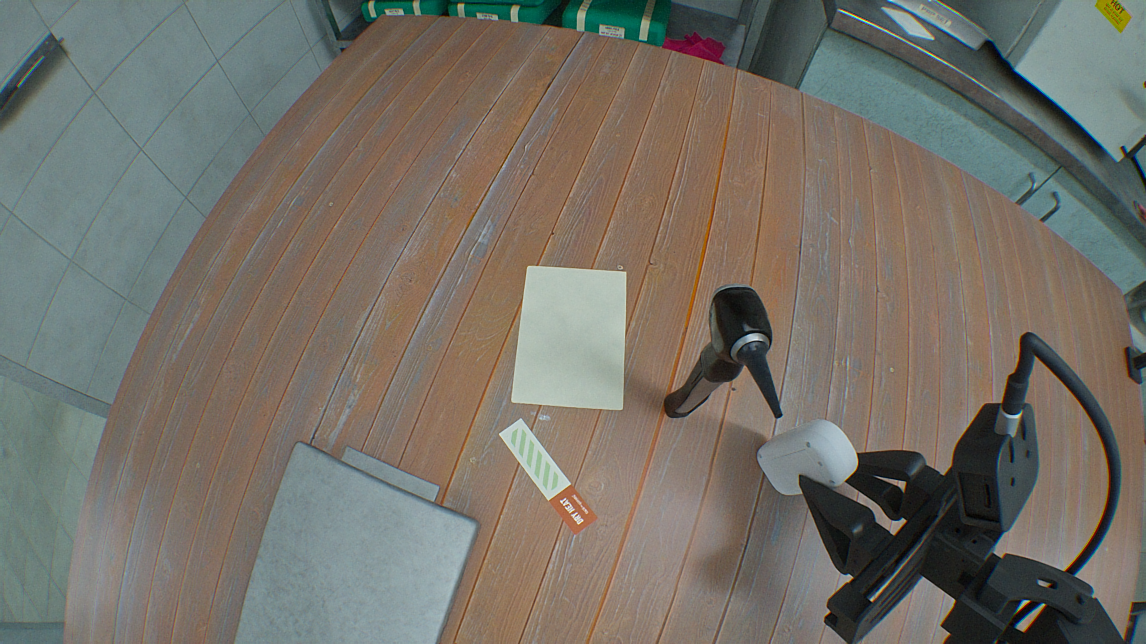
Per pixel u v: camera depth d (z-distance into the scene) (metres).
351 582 0.288
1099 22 0.239
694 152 0.471
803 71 0.635
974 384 0.366
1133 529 0.257
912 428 0.351
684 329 0.389
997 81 0.461
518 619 0.298
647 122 0.488
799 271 0.414
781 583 0.305
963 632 0.133
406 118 0.494
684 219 0.434
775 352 0.381
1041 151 0.473
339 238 0.427
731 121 0.494
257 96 0.951
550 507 0.333
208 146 0.858
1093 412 0.089
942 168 0.490
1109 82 0.305
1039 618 0.105
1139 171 0.472
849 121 0.510
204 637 0.266
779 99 0.518
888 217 0.446
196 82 0.735
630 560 0.317
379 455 0.346
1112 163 0.442
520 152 0.467
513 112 0.494
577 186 0.449
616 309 0.396
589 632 0.294
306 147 0.482
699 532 0.324
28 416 1.062
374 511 0.311
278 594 0.279
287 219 0.439
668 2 0.967
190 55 0.679
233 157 0.958
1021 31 0.401
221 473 0.331
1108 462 0.086
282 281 0.408
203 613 0.276
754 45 0.765
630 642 0.291
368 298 0.400
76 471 1.005
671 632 0.293
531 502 0.334
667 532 0.325
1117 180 0.418
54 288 0.517
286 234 0.431
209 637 0.267
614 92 0.509
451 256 0.417
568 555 0.318
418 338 0.385
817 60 0.589
